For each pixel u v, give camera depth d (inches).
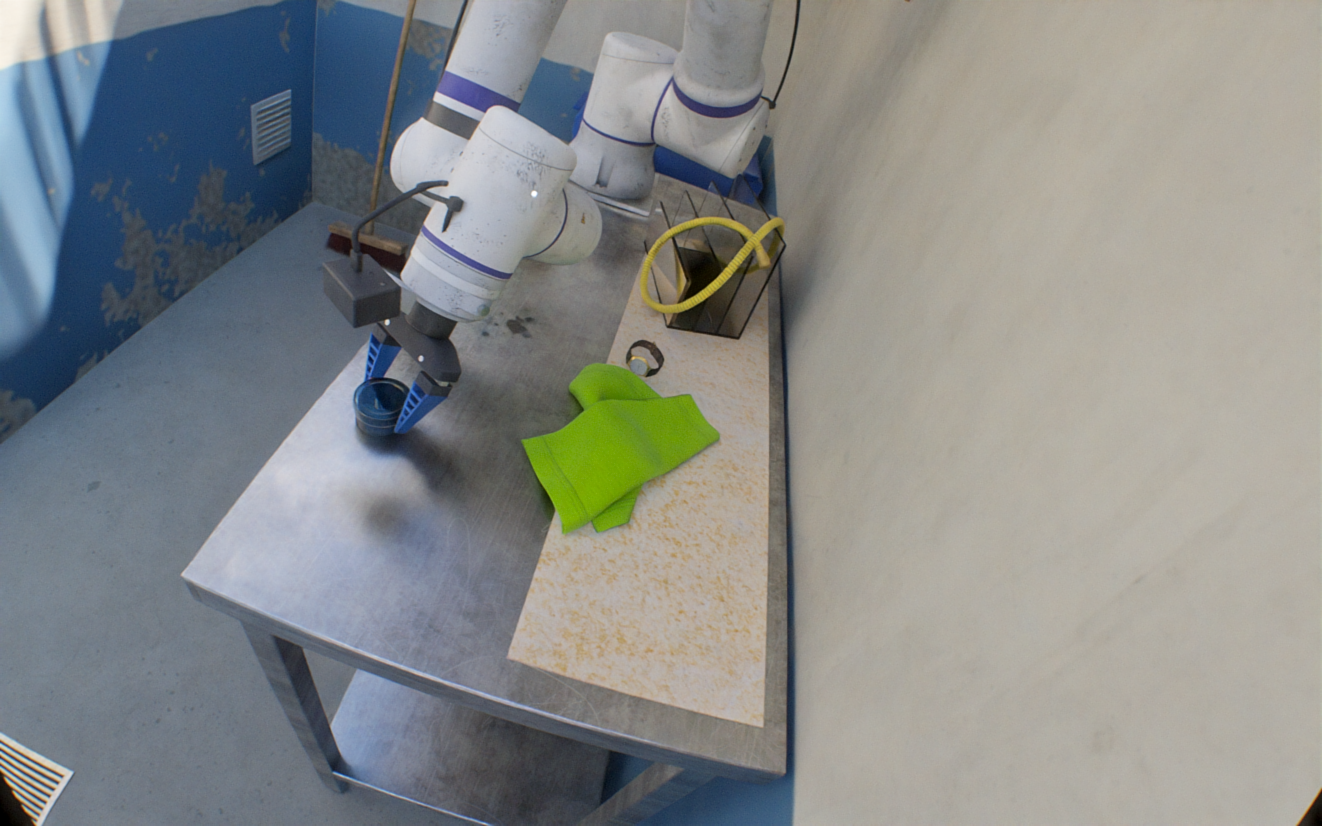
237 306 71.29
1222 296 9.89
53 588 40.72
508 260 22.29
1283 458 7.94
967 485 16.38
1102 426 12.12
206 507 51.38
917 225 25.43
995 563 14.09
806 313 37.76
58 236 47.50
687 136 41.72
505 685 18.55
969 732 12.61
